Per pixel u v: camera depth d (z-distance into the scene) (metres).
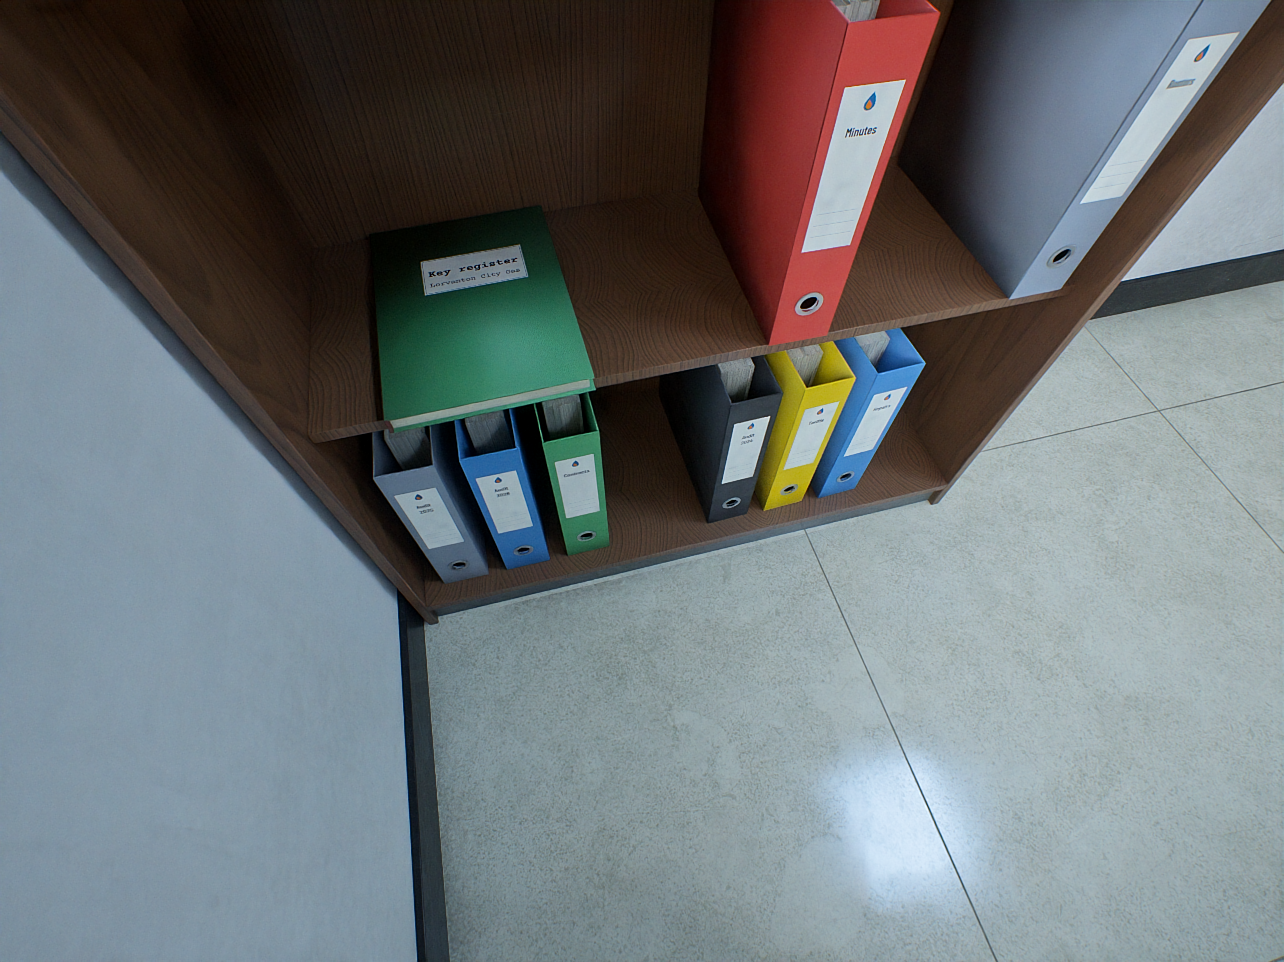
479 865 0.858
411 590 0.915
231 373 0.512
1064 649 1.014
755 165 0.642
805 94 0.514
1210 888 0.843
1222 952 0.806
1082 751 0.933
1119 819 0.886
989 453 1.217
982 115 0.723
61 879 0.303
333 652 0.679
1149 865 0.857
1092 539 1.119
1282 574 1.082
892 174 0.878
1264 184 1.188
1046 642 1.020
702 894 0.840
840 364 0.830
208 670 0.453
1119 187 0.635
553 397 0.664
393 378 0.653
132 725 0.370
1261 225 1.293
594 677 0.992
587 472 0.827
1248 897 0.837
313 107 0.666
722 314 0.732
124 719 0.364
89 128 0.393
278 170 0.710
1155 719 0.957
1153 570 1.087
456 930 0.820
